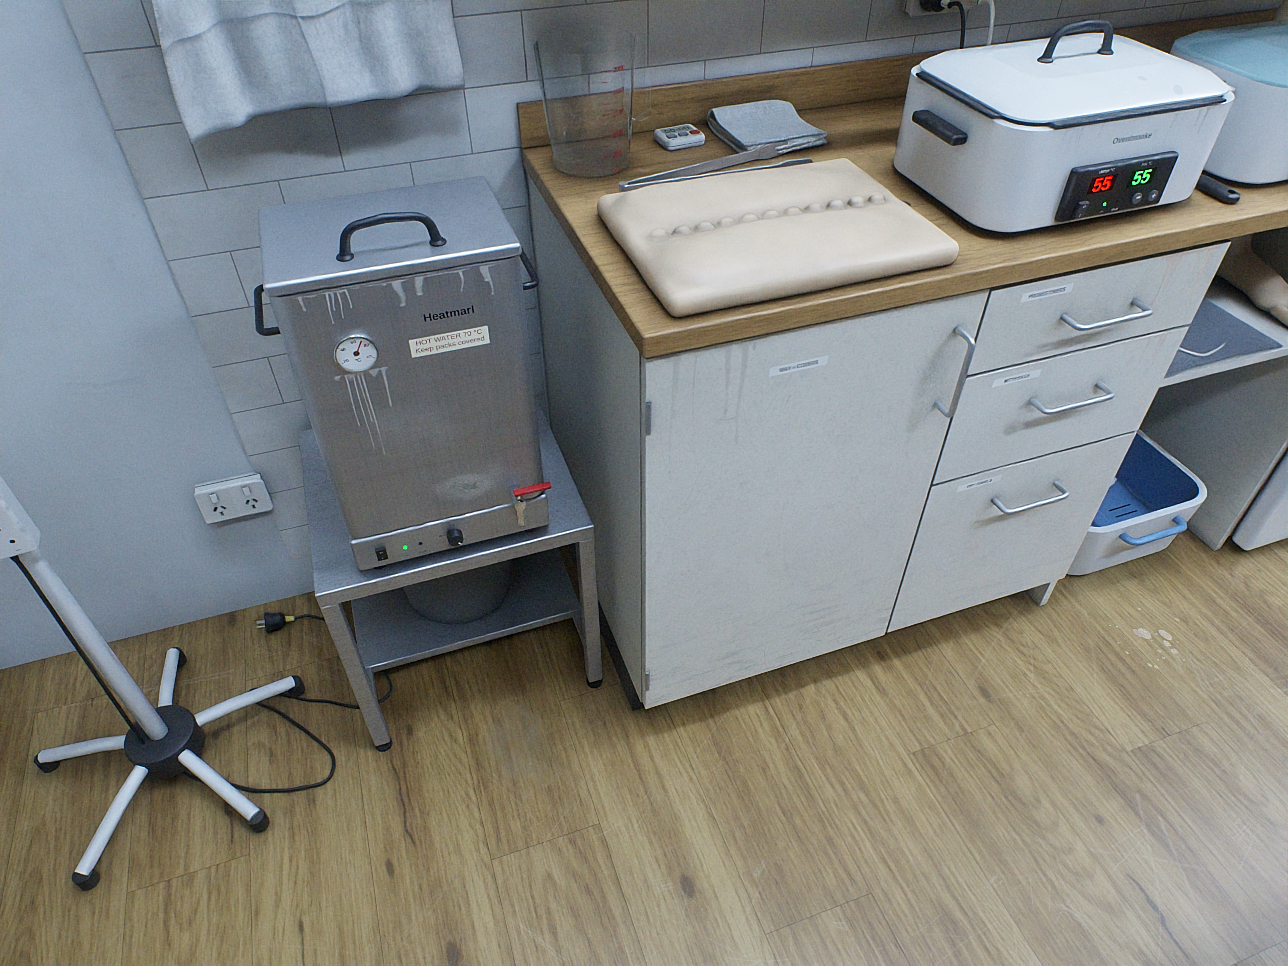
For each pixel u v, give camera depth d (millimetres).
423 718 1666
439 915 1400
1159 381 1438
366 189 1379
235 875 1448
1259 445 1815
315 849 1480
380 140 1338
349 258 1022
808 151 1402
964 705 1684
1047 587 1823
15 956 1357
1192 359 1514
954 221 1220
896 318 1142
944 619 1838
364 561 1302
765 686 1717
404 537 1298
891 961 1348
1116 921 1391
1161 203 1222
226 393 1523
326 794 1553
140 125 1218
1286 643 1790
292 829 1505
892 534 1464
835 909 1405
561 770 1586
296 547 1798
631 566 1382
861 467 1319
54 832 1503
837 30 1472
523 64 1337
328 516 1431
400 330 1076
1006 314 1208
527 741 1629
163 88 1198
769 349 1101
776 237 1081
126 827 1509
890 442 1304
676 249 1066
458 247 1046
